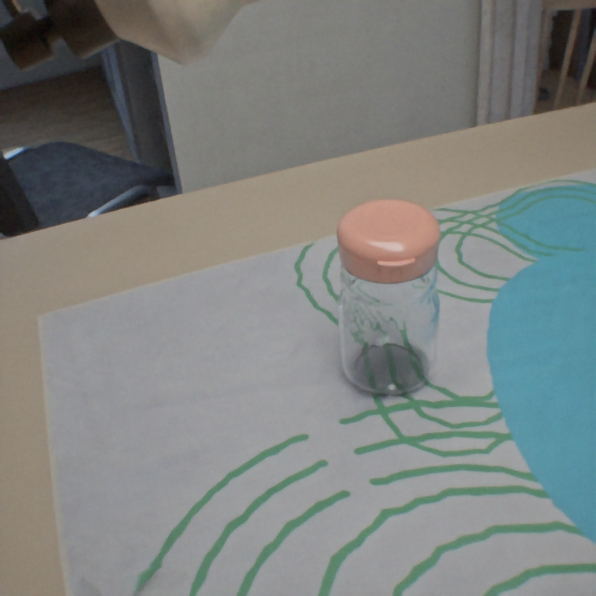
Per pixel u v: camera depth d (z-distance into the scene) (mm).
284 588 467
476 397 594
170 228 856
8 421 615
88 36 232
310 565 480
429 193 872
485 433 562
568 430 554
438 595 452
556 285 706
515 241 774
